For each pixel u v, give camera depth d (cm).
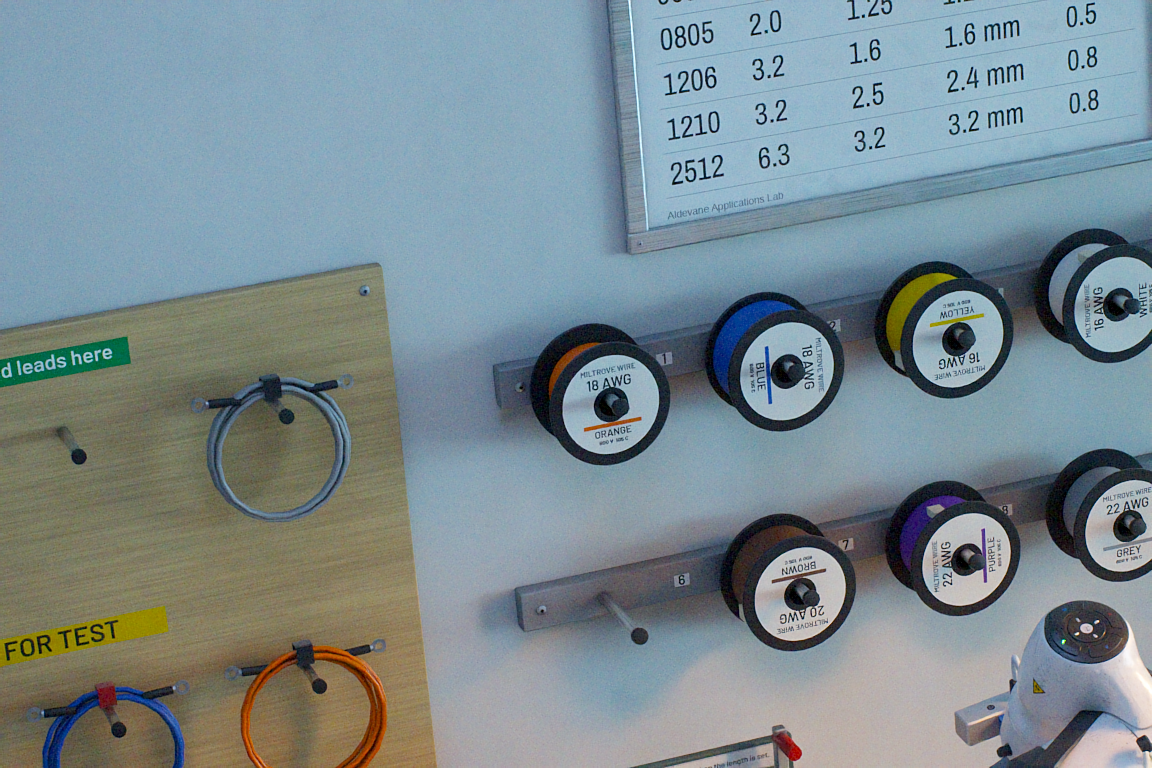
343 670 296.2
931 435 311.3
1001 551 305.5
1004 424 313.7
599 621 305.5
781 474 307.2
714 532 306.7
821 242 301.2
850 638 315.2
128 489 284.1
